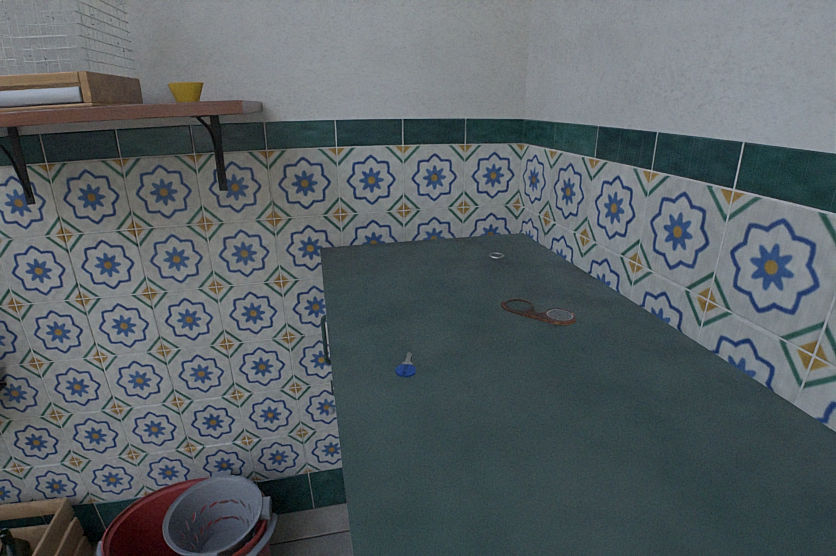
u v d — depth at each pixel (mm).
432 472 378
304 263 1023
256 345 1063
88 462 1053
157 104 585
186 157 879
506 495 354
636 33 648
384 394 483
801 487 347
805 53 413
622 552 302
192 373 1044
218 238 953
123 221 888
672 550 301
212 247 956
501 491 358
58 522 977
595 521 328
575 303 704
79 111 560
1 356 910
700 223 569
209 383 1065
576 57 808
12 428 971
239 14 816
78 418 1007
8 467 1002
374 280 793
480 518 333
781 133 449
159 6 775
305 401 1152
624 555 299
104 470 1073
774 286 473
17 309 889
